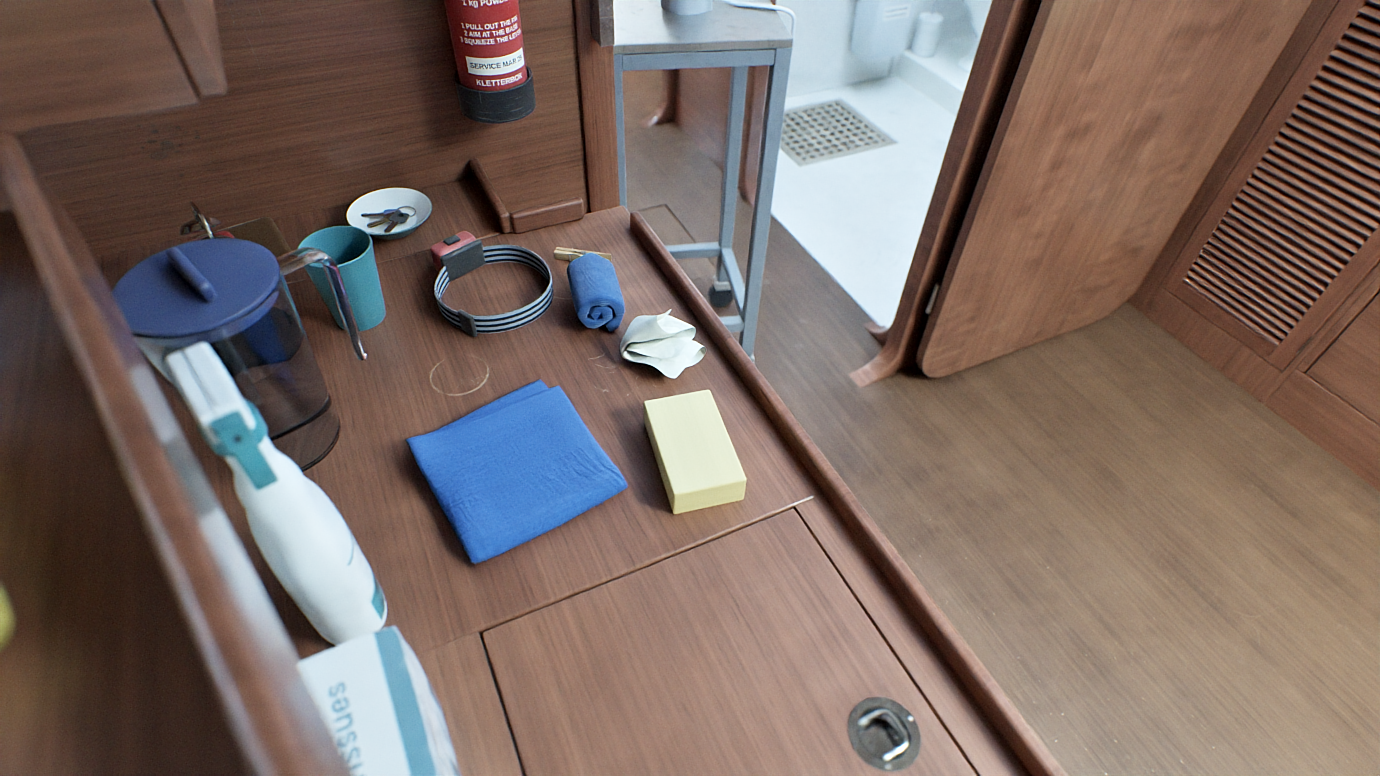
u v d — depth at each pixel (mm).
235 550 297
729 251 1944
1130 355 2024
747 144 2360
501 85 907
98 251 925
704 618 623
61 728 243
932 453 1771
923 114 2927
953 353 1868
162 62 422
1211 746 1333
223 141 902
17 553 286
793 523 690
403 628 610
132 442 266
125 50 411
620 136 1365
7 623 253
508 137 1055
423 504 692
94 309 317
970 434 1815
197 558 236
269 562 524
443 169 1046
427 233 978
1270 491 1724
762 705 576
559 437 723
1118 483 1727
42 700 249
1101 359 2010
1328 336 1730
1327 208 1660
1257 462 1782
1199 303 1983
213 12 518
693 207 2446
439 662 591
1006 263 1692
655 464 731
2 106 405
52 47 397
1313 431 1822
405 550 659
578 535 674
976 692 579
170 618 270
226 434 399
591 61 1020
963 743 561
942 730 567
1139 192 1732
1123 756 1316
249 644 219
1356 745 1341
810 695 582
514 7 866
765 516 695
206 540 245
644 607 628
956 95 2878
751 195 2461
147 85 427
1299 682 1417
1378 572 1586
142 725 245
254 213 975
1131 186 1699
